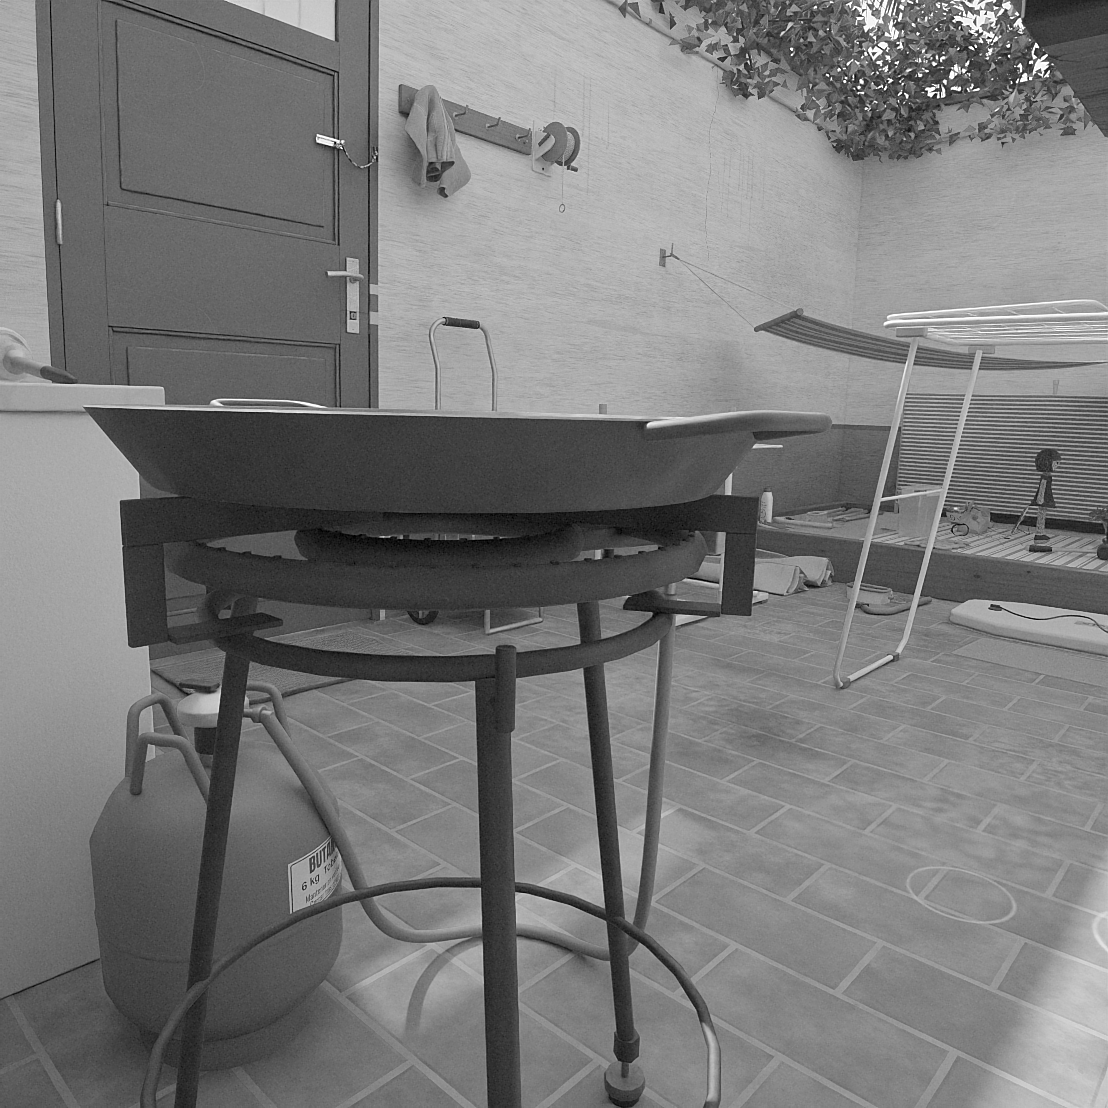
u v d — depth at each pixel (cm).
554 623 272.3
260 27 215.2
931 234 460.3
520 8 278.3
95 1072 83.8
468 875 123.7
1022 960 106.0
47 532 91.1
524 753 168.7
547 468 37.5
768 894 120.6
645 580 44.1
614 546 64.4
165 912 78.3
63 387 89.4
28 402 87.1
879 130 423.1
